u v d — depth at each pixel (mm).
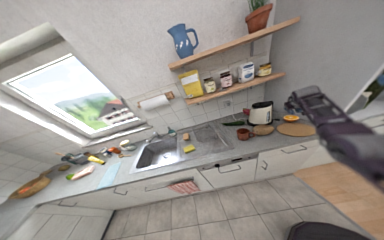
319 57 510
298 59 593
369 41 371
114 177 780
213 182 962
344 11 389
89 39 584
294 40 569
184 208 1121
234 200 1047
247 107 1043
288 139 607
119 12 529
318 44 492
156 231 1020
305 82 614
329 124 273
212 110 1019
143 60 681
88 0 493
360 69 416
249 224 870
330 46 461
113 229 1153
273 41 673
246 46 692
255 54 731
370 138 208
